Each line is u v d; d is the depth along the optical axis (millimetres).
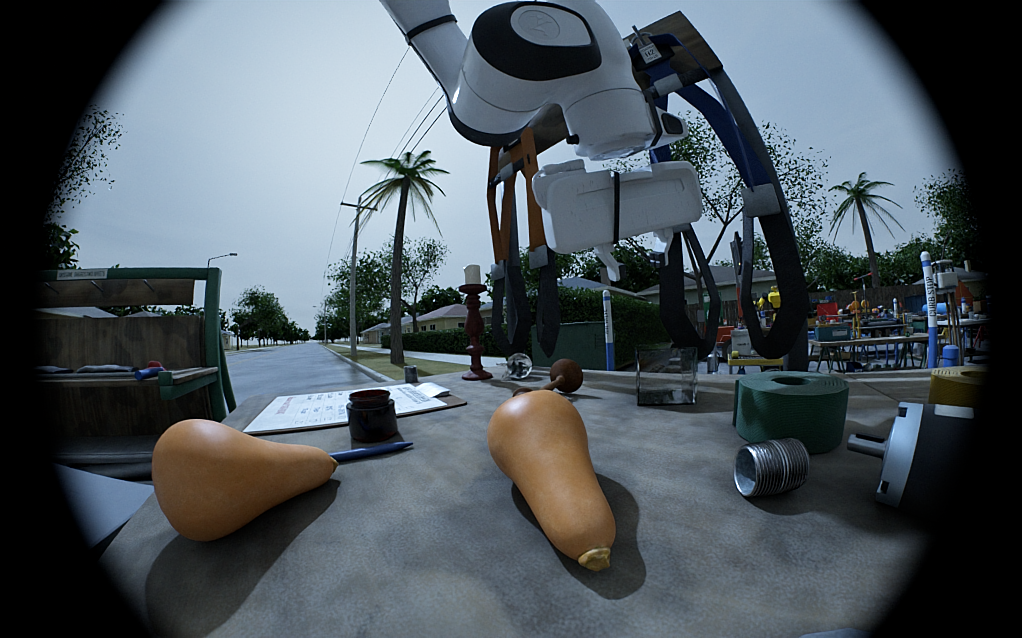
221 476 61
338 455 171
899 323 985
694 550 71
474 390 463
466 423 283
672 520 95
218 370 635
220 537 52
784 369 295
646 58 340
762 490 81
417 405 348
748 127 277
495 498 138
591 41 125
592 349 1909
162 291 458
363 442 217
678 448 171
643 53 341
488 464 184
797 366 266
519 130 239
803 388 119
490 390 459
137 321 390
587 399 356
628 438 208
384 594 61
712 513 90
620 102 163
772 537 58
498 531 107
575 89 170
